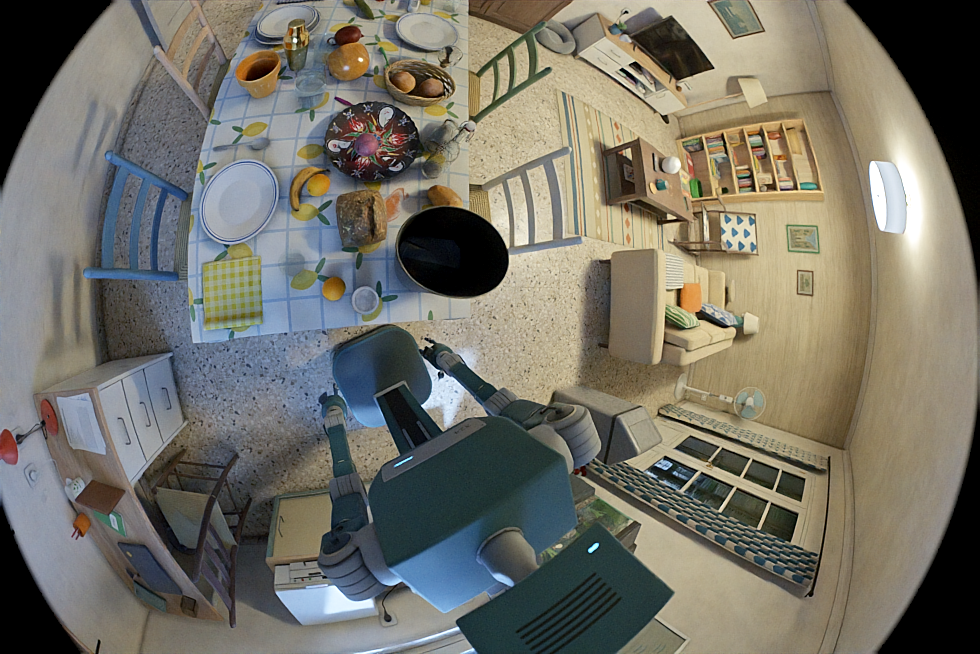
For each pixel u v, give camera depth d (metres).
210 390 1.137
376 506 0.394
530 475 0.373
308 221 0.687
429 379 1.470
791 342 2.107
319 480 1.503
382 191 0.768
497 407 0.781
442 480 0.416
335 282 0.705
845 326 1.387
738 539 1.039
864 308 1.110
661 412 3.140
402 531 0.336
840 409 1.433
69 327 0.374
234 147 0.517
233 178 0.538
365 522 0.437
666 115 2.576
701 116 2.460
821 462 1.272
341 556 0.320
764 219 2.185
